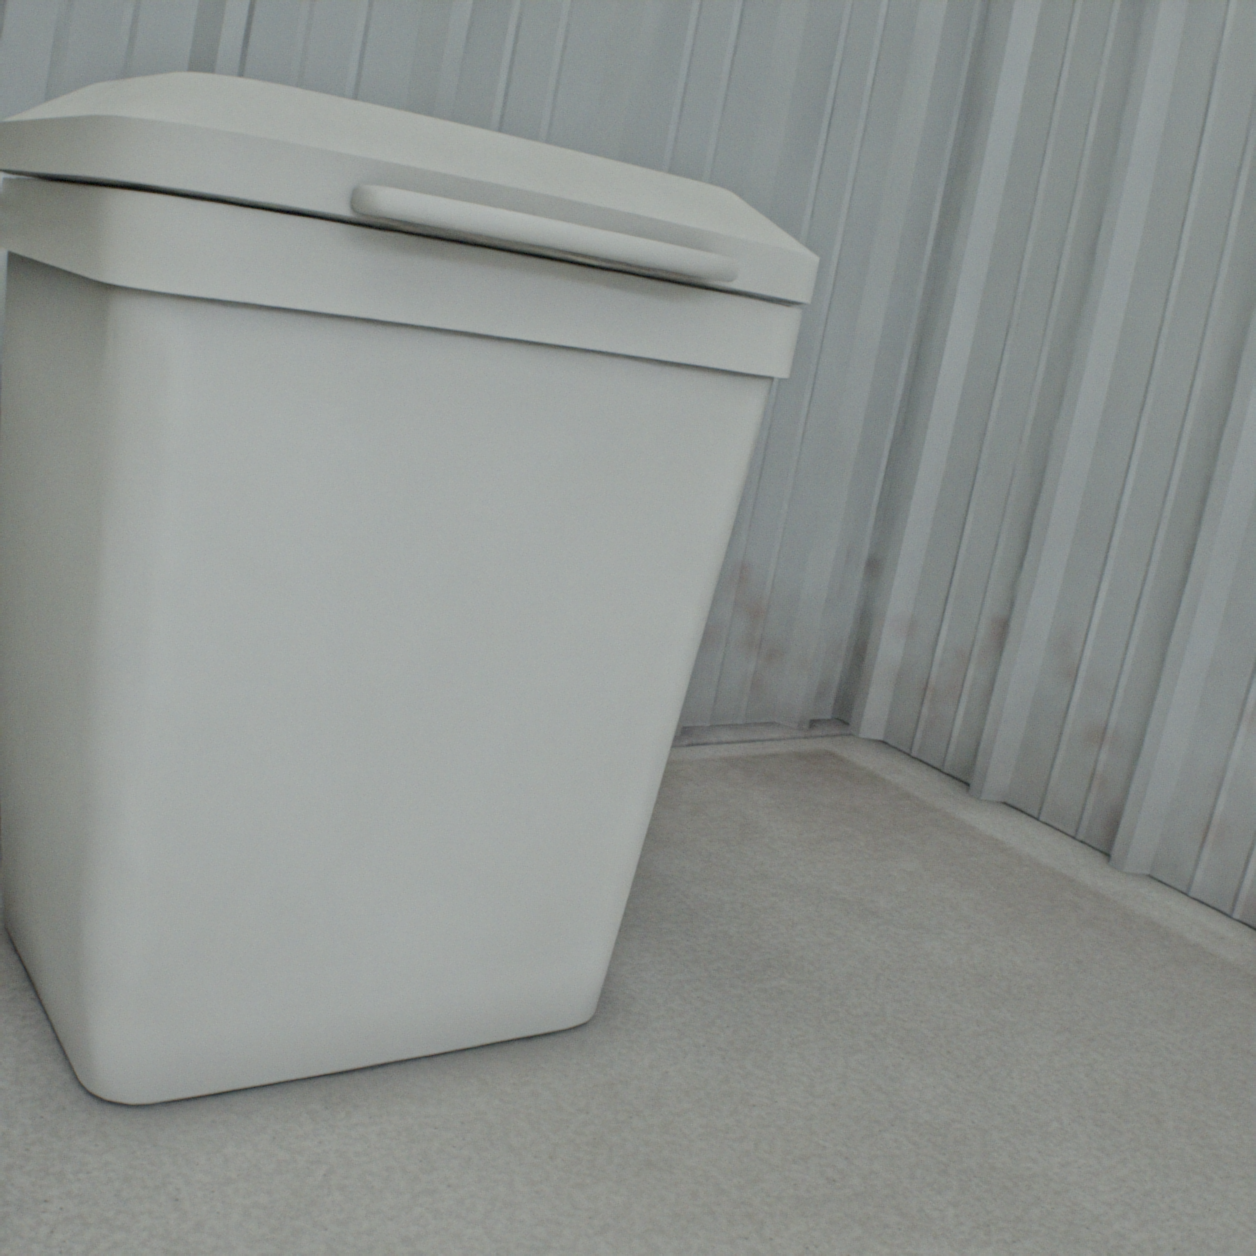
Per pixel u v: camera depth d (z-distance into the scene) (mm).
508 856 779
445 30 1108
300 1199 655
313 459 628
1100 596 1380
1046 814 1433
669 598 782
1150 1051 967
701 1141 771
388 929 748
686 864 1160
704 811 1288
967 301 1502
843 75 1396
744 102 1334
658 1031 884
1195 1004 1057
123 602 605
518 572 716
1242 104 1243
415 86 1127
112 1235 599
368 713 693
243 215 564
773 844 1239
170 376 577
